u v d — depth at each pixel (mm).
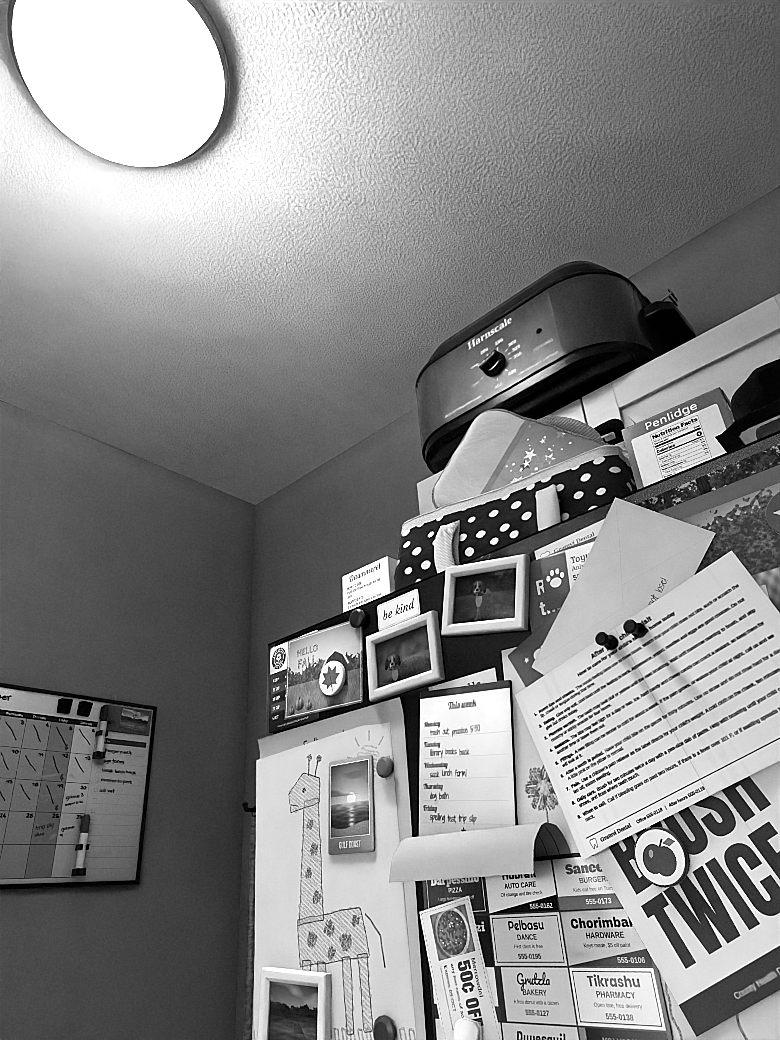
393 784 671
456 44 1166
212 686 2045
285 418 2029
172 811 1813
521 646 620
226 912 1821
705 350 1073
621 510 593
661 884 476
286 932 703
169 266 1529
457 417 1309
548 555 633
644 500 586
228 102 1210
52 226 1423
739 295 1426
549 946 520
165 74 1106
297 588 2131
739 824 460
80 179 1337
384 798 673
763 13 1154
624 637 556
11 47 1111
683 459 730
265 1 1094
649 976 468
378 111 1257
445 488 960
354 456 2147
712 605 517
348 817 692
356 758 710
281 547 2259
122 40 1059
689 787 484
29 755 1600
